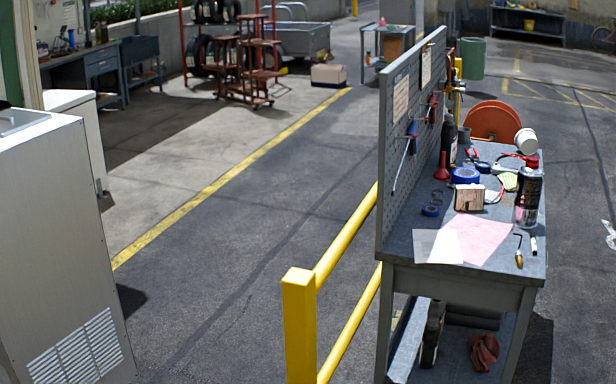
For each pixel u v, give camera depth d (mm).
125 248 3403
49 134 1576
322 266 1540
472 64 6527
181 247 3409
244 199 4032
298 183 4268
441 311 1988
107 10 7371
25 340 1605
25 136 1540
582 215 3591
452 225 1777
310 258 3249
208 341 2567
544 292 2785
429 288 1678
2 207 1463
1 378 1696
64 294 1741
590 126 5542
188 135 5460
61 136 1621
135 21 7289
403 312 2187
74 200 1720
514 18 11785
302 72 8035
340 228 3578
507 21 11892
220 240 3480
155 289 2981
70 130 1649
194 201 4019
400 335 2113
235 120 5867
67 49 5917
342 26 13016
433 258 1594
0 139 1534
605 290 2731
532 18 11587
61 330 1748
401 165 1751
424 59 1873
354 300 2844
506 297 1577
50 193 1624
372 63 7286
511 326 2103
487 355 1913
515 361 1625
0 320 1504
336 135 5301
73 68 5826
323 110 6116
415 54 1735
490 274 1522
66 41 5888
